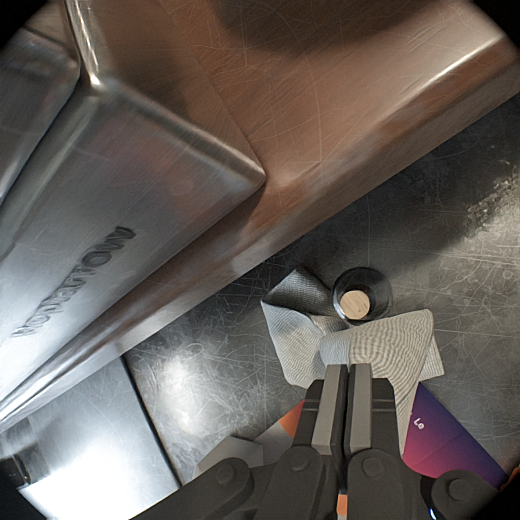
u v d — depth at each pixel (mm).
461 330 215
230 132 76
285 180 88
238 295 301
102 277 88
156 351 351
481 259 209
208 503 63
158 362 349
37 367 144
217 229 98
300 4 85
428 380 225
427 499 54
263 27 91
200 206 79
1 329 82
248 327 296
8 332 87
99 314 118
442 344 221
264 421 288
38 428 484
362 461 64
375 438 74
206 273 107
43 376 150
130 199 61
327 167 83
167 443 345
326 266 261
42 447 482
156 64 56
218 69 98
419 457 224
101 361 161
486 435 203
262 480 71
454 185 217
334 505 69
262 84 91
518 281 197
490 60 64
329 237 260
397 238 236
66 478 449
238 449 278
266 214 92
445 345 220
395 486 56
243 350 298
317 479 63
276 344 266
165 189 64
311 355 258
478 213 210
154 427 354
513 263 199
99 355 143
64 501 474
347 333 144
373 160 83
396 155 88
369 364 98
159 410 350
